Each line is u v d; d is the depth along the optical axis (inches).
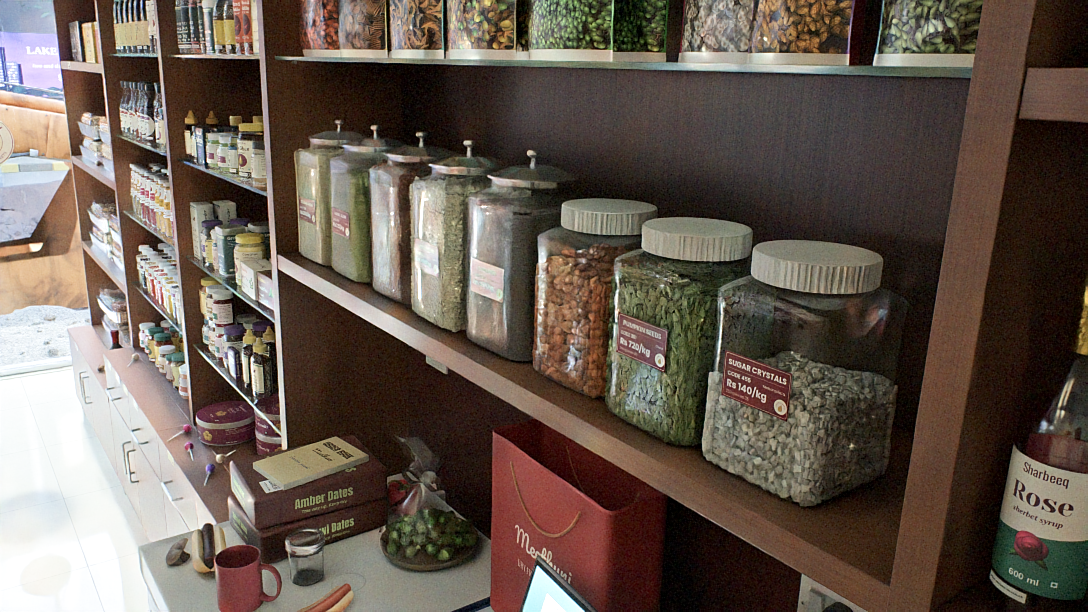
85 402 155.17
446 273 52.28
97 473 149.78
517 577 57.74
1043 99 22.09
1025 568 25.34
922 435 26.10
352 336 79.62
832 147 41.61
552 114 59.47
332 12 63.93
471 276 49.96
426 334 52.65
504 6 45.71
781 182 44.36
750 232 37.70
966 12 25.34
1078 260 27.15
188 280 104.48
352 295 61.18
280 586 60.75
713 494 33.96
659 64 34.14
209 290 100.83
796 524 31.60
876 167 39.83
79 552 125.81
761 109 44.77
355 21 58.97
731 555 51.04
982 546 27.97
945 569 26.69
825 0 29.23
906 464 36.80
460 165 51.92
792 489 32.82
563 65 39.13
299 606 61.53
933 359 25.46
